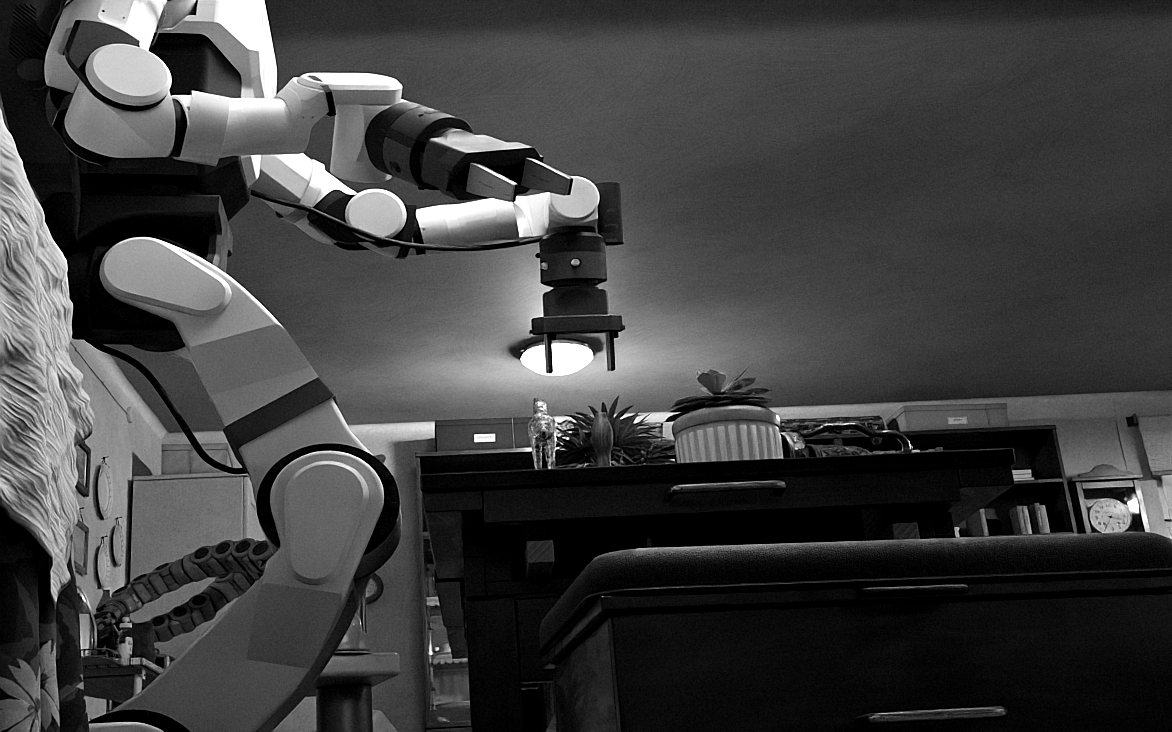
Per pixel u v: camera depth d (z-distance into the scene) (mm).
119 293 1626
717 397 1712
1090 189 5033
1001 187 4973
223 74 1720
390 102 1607
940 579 1142
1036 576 1154
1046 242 5468
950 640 1140
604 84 4142
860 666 1123
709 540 1666
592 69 4059
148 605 6189
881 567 1142
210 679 1511
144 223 1753
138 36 1522
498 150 1510
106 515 5897
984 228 5304
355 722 4746
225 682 1511
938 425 7042
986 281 5820
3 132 1133
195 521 6331
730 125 4425
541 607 1631
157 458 7025
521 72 4051
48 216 1673
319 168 2047
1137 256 5660
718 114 4354
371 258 5228
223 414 1617
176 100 1511
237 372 1629
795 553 1139
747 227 5166
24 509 1007
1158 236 5478
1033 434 7117
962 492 1609
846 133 4521
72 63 1450
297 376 1641
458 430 6909
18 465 1017
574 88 4154
